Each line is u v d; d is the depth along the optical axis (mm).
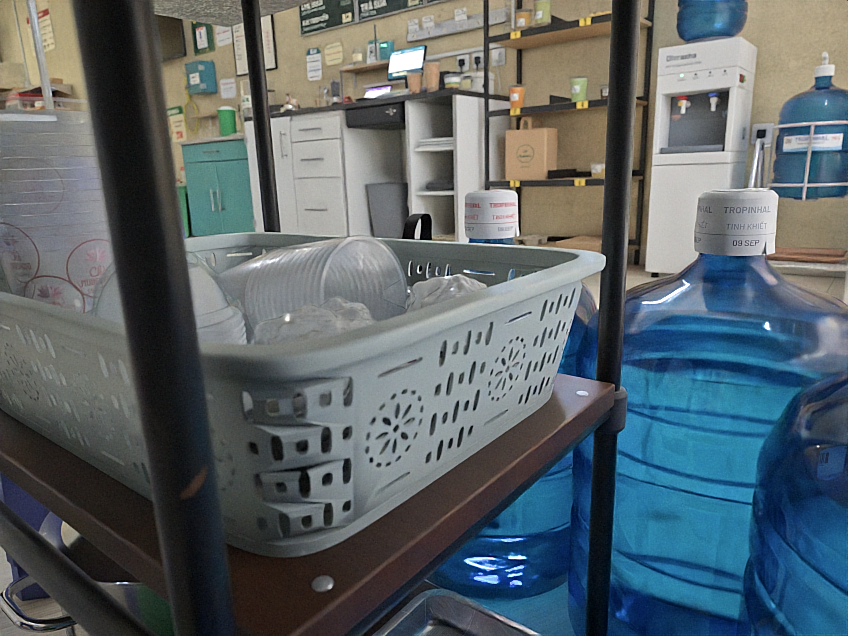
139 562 264
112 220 155
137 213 153
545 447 360
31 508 735
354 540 265
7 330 350
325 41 4109
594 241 2971
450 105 3415
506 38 2908
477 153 3161
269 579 242
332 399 227
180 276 164
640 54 2885
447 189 3230
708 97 2518
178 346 165
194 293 609
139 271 157
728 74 2343
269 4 758
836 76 2444
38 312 284
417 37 3607
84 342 275
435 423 295
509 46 3151
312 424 229
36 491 337
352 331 227
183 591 182
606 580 502
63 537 445
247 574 245
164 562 184
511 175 3174
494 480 315
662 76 2491
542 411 398
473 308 268
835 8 2398
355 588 236
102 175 152
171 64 5281
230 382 217
